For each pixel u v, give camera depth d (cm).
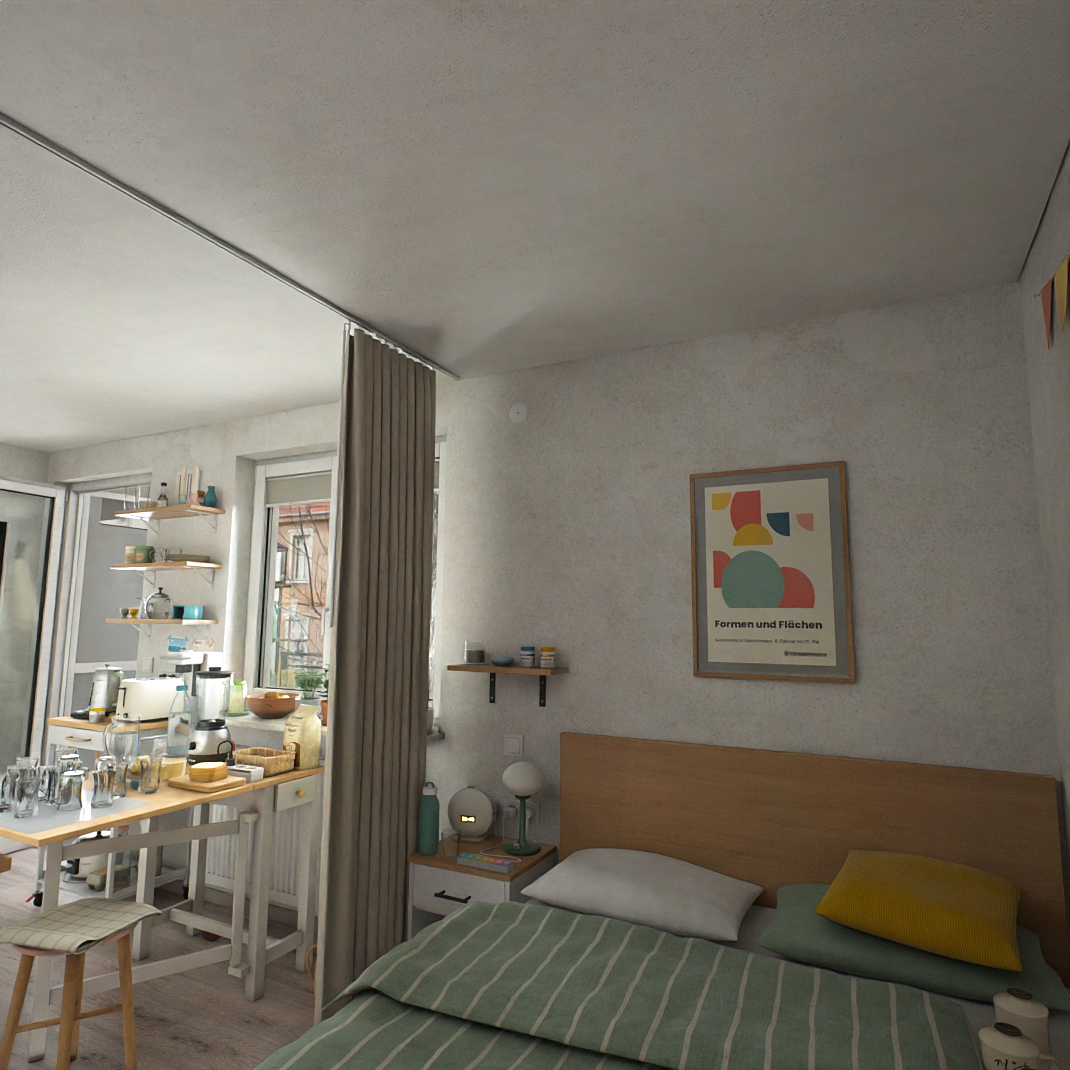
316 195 168.0
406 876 240.9
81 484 429.0
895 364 220.2
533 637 267.1
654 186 163.2
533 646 266.6
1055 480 177.2
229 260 199.0
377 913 225.3
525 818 244.4
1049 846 184.0
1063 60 125.7
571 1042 130.0
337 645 222.6
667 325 239.7
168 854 344.9
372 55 126.1
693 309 227.2
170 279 210.5
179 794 229.8
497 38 122.1
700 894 195.2
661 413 254.0
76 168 156.3
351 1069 125.4
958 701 202.1
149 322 241.4
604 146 149.7
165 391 315.1
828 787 209.5
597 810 241.4
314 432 333.0
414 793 245.1
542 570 268.7
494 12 116.9
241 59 127.3
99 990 219.6
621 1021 134.4
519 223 179.0
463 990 145.0
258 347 262.8
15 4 116.3
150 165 157.4
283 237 186.7
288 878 291.9
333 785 215.5
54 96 136.8
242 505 358.3
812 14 116.7
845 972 168.8
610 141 148.1
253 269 204.0
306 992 248.6
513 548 275.7
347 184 163.6
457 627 283.3
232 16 118.2
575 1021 135.3
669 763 232.0
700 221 177.3
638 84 132.3
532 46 123.8
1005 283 207.9
